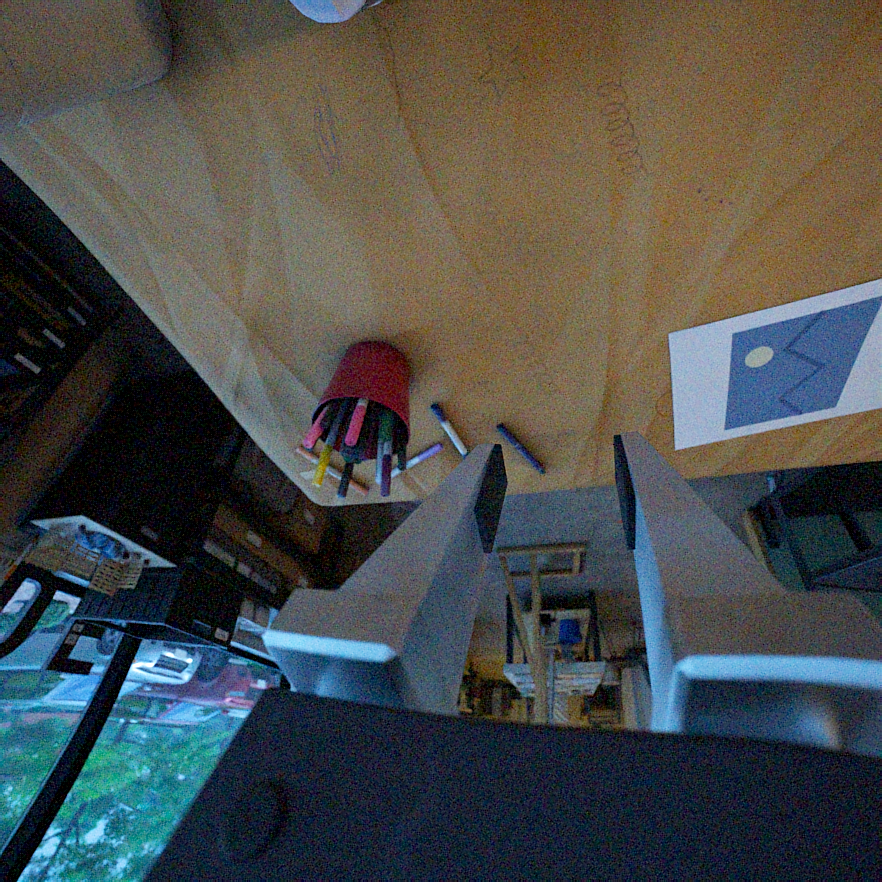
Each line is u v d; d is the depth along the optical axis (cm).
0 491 127.0
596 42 31.4
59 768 175.3
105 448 168.8
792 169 37.4
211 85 34.8
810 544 239.4
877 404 61.4
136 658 723.5
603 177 39.8
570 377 62.3
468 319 55.3
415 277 50.8
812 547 238.1
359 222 45.3
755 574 5.5
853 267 44.6
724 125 35.1
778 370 57.5
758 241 43.2
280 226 45.8
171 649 779.4
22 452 133.4
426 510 9.4
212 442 200.2
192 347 61.2
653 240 44.6
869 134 35.1
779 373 58.0
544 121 36.2
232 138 38.3
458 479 10.6
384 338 58.6
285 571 246.0
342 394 50.5
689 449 74.1
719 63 31.9
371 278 51.1
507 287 51.1
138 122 37.3
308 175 41.2
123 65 28.8
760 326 52.0
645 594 7.7
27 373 126.3
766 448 72.4
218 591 186.3
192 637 192.4
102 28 26.6
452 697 7.1
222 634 183.7
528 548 320.7
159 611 158.6
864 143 35.6
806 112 34.0
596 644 366.8
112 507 143.9
